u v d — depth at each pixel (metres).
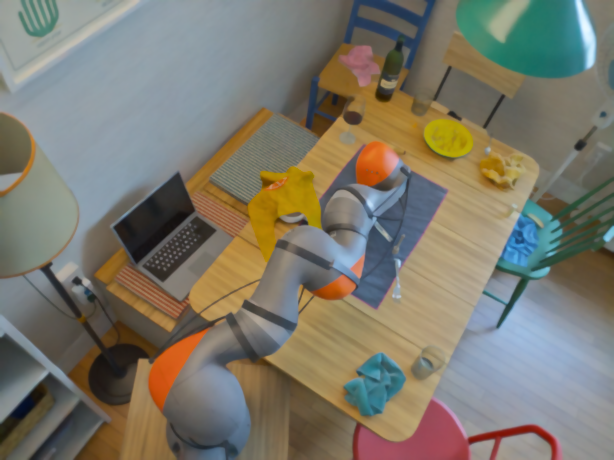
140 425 1.454
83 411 1.995
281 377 1.571
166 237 1.949
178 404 1.088
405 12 2.532
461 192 1.922
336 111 3.117
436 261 1.750
